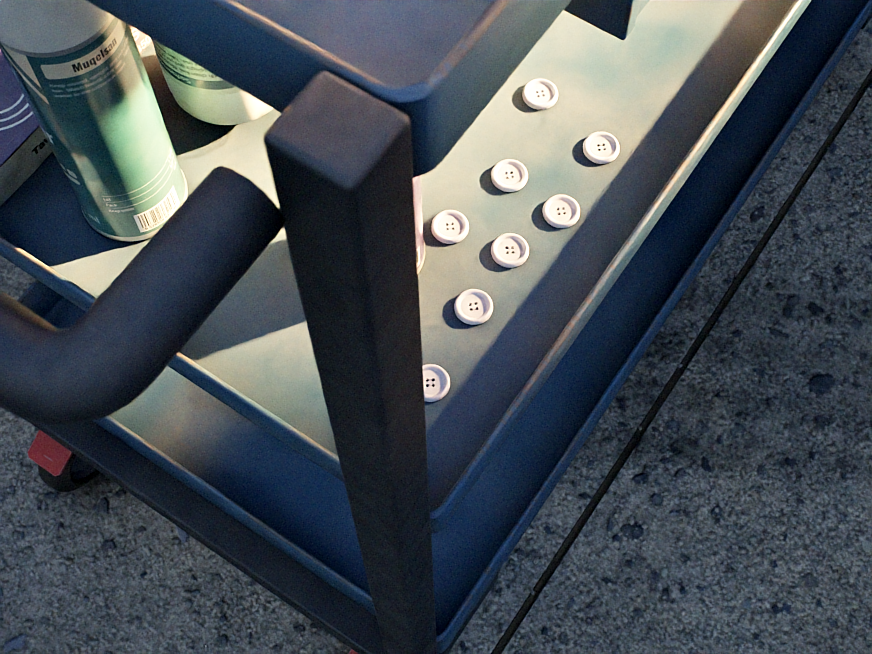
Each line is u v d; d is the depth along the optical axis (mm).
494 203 779
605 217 774
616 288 1123
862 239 1335
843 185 1365
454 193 783
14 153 765
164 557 1194
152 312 334
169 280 337
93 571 1189
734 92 777
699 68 822
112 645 1158
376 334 397
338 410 482
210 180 352
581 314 712
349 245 345
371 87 330
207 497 1027
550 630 1159
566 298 750
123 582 1184
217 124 791
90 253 767
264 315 747
